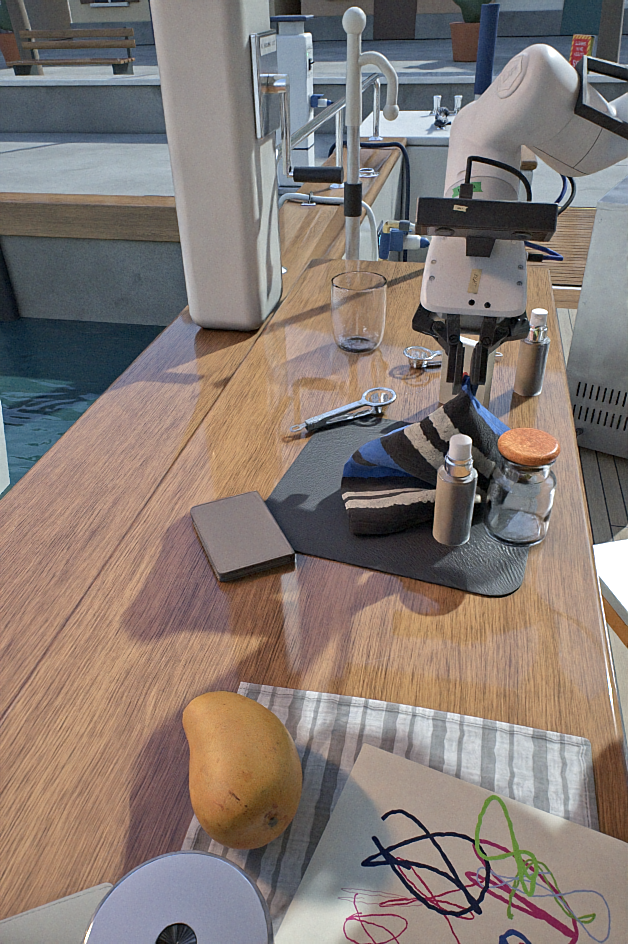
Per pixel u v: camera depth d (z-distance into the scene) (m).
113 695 0.551
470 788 0.478
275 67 1.121
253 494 0.744
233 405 0.926
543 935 0.404
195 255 1.190
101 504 0.857
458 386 0.674
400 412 0.898
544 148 0.702
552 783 0.480
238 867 0.262
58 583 0.745
